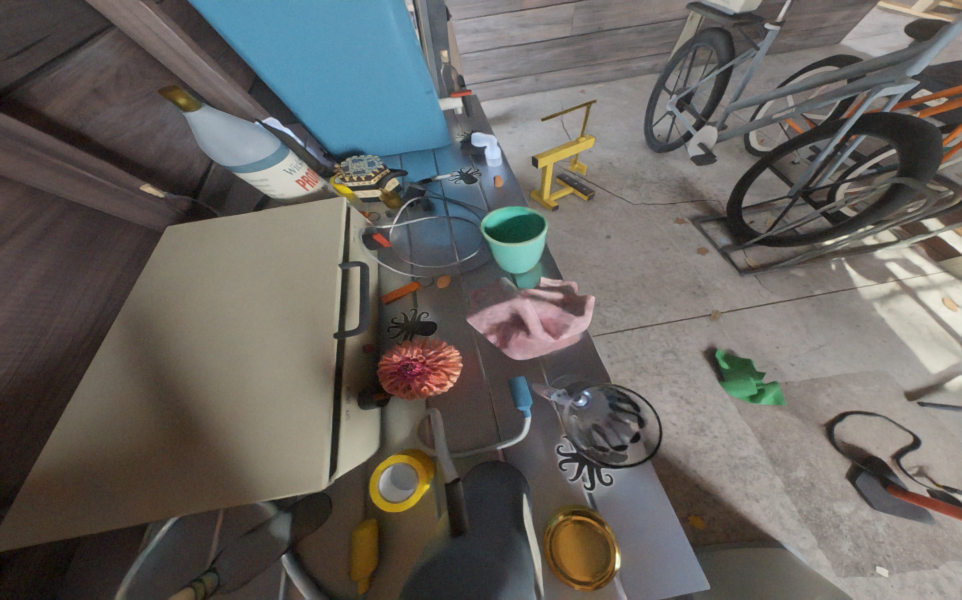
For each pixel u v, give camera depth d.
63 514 0.175
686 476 0.771
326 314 0.239
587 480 0.223
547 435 0.241
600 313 1.053
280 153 0.319
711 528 0.711
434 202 0.416
